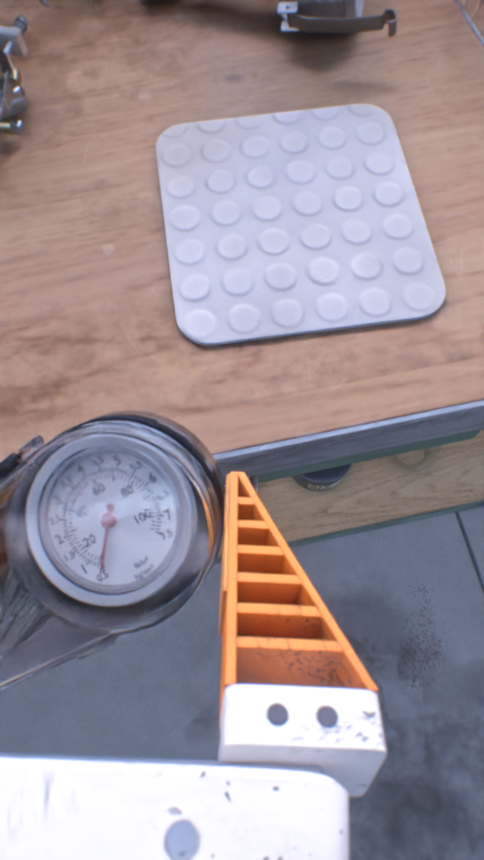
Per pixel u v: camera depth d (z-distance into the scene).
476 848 0.980
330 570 1.144
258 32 0.407
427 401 0.307
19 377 0.314
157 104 0.384
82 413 0.306
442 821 0.994
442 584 1.133
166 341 0.321
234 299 0.325
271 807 0.102
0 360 0.317
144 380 0.312
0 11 0.417
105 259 0.340
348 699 0.124
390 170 0.357
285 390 0.310
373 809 1.001
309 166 0.359
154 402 0.308
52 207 0.354
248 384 0.311
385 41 0.403
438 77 0.390
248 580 0.147
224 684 0.127
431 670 1.078
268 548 0.156
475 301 0.328
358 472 1.005
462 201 0.353
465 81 0.389
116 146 0.371
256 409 0.306
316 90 0.387
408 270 0.331
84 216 0.352
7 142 0.373
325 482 0.940
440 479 1.000
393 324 0.323
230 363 0.316
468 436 0.442
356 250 0.336
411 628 1.105
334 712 0.121
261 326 0.319
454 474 1.003
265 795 0.103
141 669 1.083
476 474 1.002
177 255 0.336
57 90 0.389
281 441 0.299
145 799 0.101
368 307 0.323
